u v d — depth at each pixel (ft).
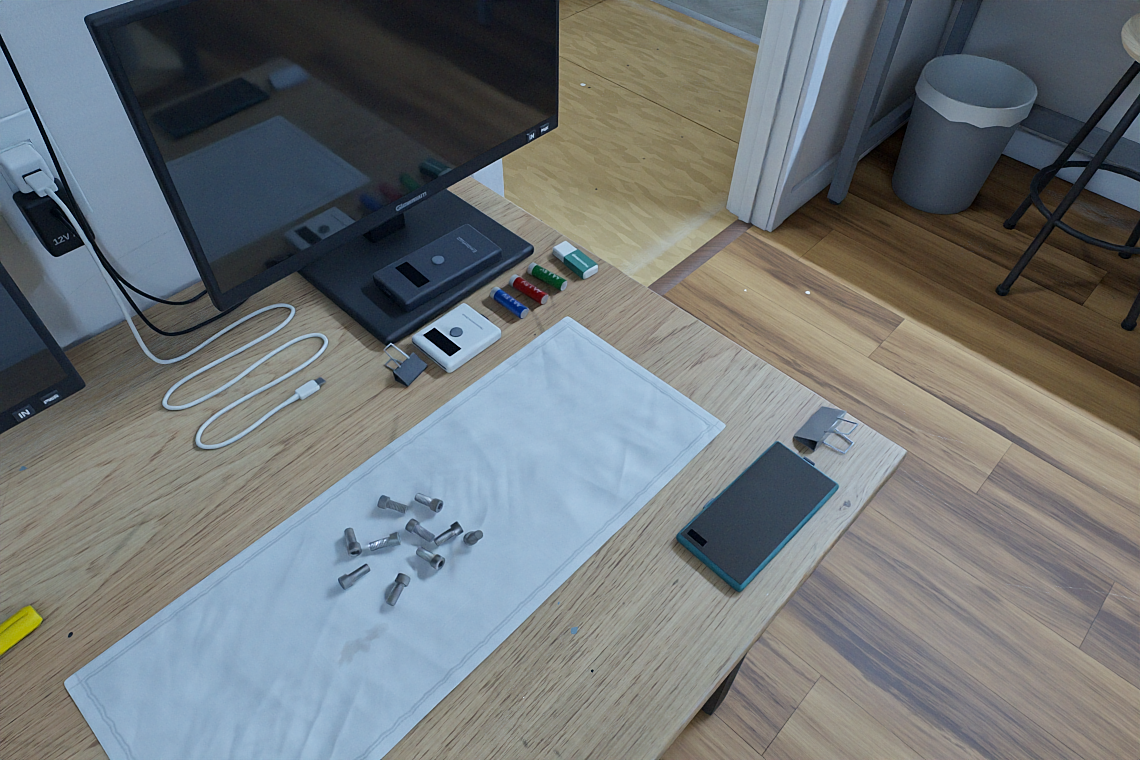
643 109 8.343
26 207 2.287
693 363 2.696
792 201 7.011
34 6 2.141
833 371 5.930
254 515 2.275
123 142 2.508
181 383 2.588
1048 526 5.076
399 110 2.509
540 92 2.958
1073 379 5.918
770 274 6.642
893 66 7.180
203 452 2.418
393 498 2.318
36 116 2.100
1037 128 7.310
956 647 4.537
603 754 1.866
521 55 2.778
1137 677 4.440
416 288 2.776
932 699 4.341
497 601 2.107
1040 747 4.185
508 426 2.500
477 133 2.828
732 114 8.307
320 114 2.302
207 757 1.843
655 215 7.147
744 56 9.148
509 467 2.397
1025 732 4.234
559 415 2.533
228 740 1.868
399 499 2.316
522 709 1.931
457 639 2.040
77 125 2.381
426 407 2.549
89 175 2.486
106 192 2.554
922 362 6.006
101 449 2.419
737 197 7.037
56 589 2.116
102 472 2.364
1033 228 7.115
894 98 7.668
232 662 1.991
